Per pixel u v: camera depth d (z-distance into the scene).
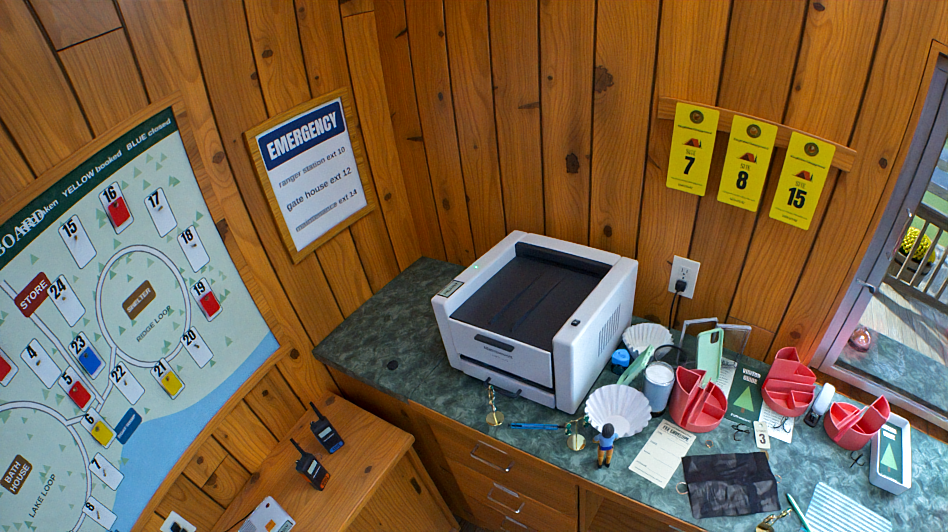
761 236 0.868
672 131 0.767
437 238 1.321
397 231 1.256
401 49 0.779
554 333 0.879
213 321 0.765
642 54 0.649
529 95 0.813
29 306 0.269
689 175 0.806
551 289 0.965
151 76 0.303
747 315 1.051
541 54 0.716
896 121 0.525
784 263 0.890
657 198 0.912
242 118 0.579
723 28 0.542
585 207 1.014
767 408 1.037
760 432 0.988
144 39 0.236
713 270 0.998
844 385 1.101
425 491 1.404
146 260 0.522
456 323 0.905
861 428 0.956
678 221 0.937
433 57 0.785
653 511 0.877
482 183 1.075
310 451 1.106
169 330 0.650
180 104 0.401
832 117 0.590
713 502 0.878
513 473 1.101
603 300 0.892
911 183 0.635
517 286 0.976
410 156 1.081
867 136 0.581
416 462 1.250
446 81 0.839
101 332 0.467
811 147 0.624
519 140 0.925
